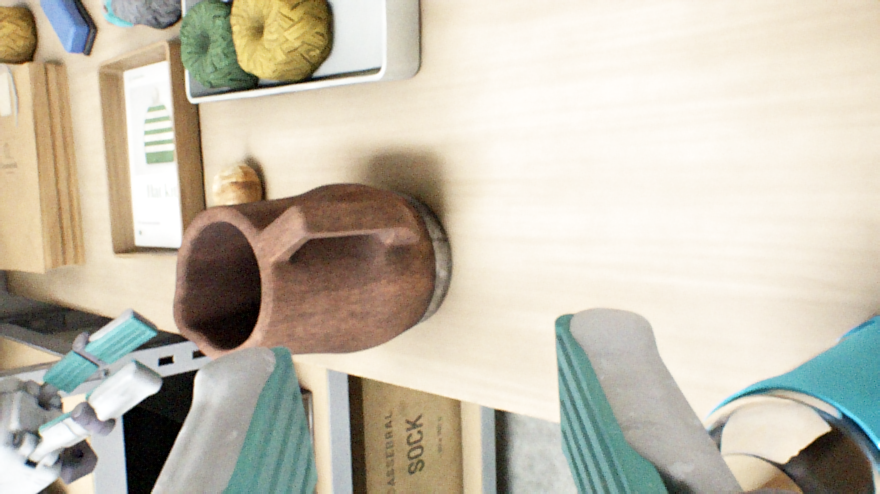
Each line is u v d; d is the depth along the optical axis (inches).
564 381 4.39
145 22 32.53
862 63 15.91
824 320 16.85
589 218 20.65
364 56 25.82
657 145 19.14
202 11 28.32
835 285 16.64
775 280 17.49
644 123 19.33
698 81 18.29
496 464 67.47
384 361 26.70
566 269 21.28
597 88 20.14
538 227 21.80
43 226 41.35
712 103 18.11
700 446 3.34
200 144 33.45
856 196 16.21
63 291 45.25
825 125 16.49
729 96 17.83
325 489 50.57
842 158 16.33
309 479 4.58
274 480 3.89
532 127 21.64
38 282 47.79
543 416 22.26
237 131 31.57
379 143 25.92
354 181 26.94
